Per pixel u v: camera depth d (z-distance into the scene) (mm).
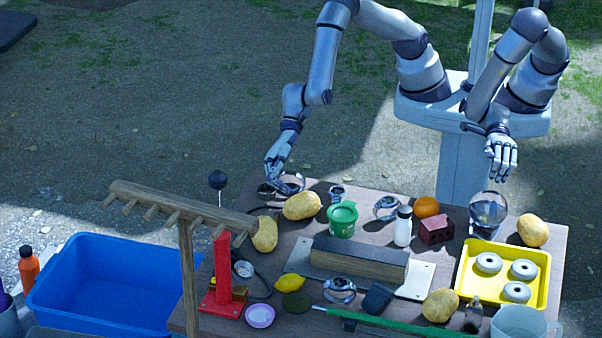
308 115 2507
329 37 2563
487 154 2451
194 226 1697
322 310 2223
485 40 2915
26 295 2743
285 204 2519
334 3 2593
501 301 2260
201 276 2367
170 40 4961
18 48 4880
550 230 2521
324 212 2575
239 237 1672
